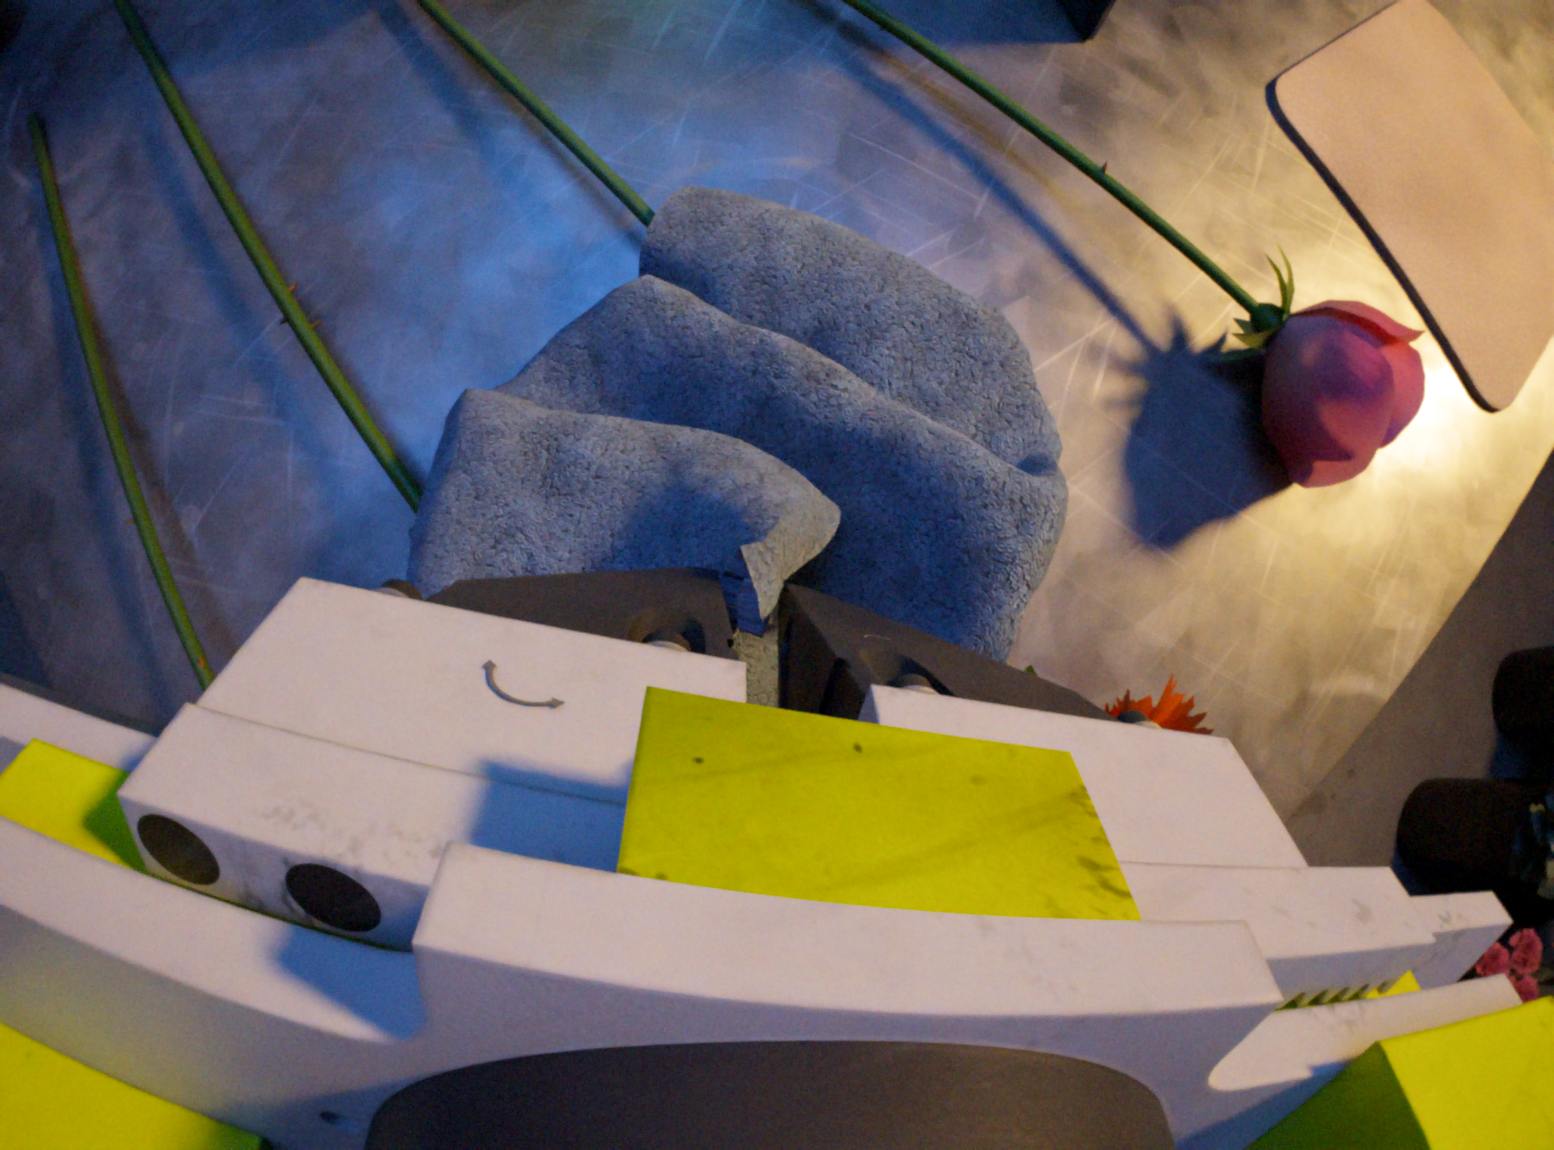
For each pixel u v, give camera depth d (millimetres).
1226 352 224
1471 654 1167
